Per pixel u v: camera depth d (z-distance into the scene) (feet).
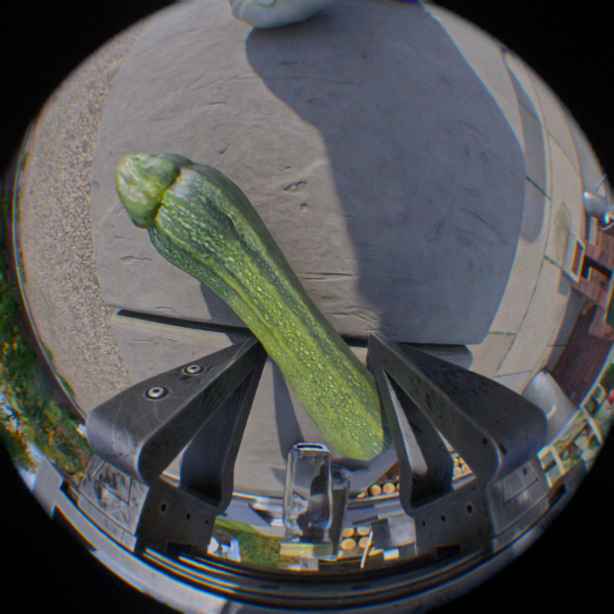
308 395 0.252
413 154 0.207
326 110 0.189
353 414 0.252
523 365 2.796
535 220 1.602
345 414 0.250
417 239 0.258
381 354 0.258
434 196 0.229
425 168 0.213
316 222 0.256
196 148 0.210
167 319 0.371
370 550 2.023
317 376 0.239
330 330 0.256
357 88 0.169
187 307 0.316
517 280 2.038
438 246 0.259
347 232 0.260
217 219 0.166
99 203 0.231
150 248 0.272
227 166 0.224
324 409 0.251
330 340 0.246
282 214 0.253
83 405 3.870
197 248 0.169
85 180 1.314
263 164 0.224
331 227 0.258
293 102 0.184
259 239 0.199
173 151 0.209
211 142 0.208
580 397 1.515
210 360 0.203
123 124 0.170
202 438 0.190
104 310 2.111
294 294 0.227
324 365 0.238
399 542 0.622
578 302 2.033
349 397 0.247
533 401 2.726
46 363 3.138
